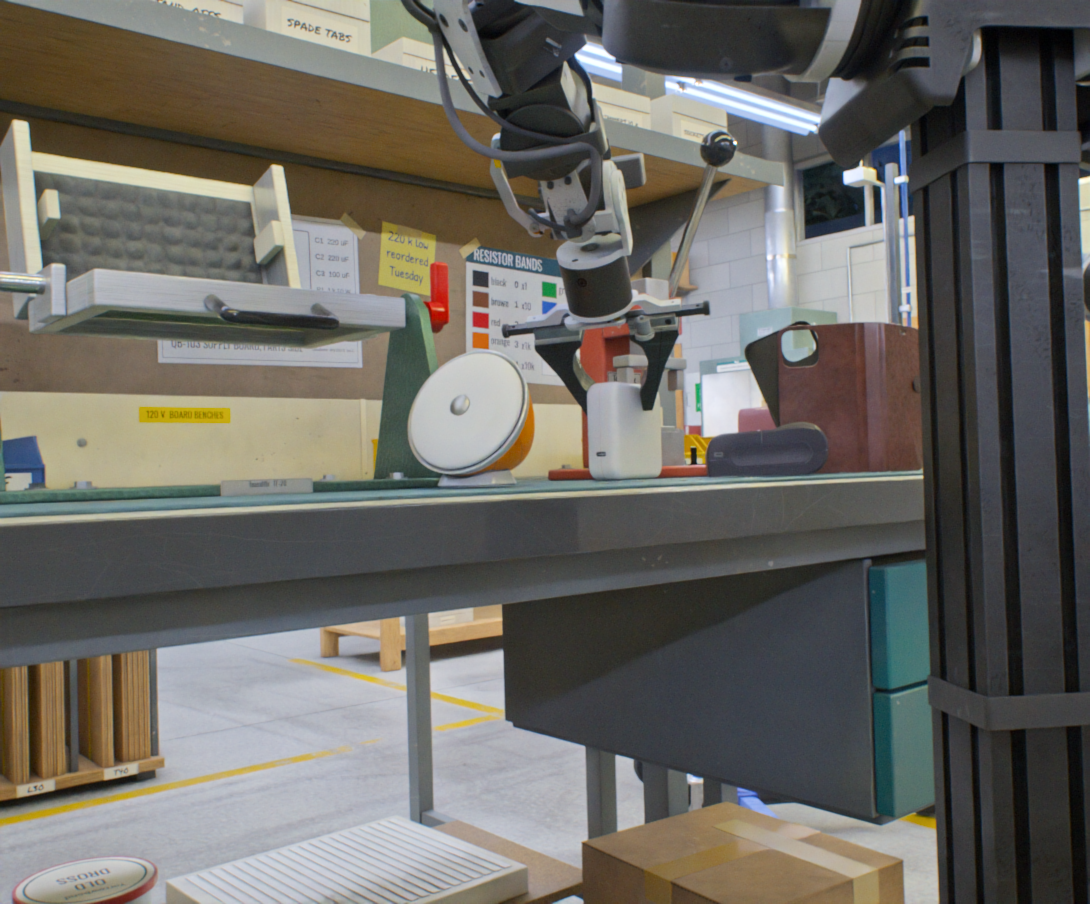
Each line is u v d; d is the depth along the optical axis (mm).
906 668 934
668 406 1817
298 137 1326
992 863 533
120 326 827
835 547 905
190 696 4495
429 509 572
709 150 1089
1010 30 544
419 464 911
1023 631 536
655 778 1806
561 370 934
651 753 1135
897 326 1112
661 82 1835
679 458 1117
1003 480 546
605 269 859
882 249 6988
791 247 7102
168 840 2704
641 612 1144
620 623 1169
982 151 538
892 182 4964
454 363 791
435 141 1358
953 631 566
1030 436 539
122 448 1215
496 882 1779
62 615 507
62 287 727
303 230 1410
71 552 455
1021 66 544
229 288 743
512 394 753
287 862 1872
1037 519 539
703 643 1077
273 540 514
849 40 536
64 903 1483
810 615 978
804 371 1098
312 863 1869
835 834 2610
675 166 1502
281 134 1313
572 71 799
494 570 673
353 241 1458
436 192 1552
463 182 1554
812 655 976
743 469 955
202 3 1090
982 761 540
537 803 2920
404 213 1515
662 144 1430
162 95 1168
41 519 455
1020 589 537
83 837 2746
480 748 3517
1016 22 517
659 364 917
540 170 783
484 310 1598
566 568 711
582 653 1218
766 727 1017
